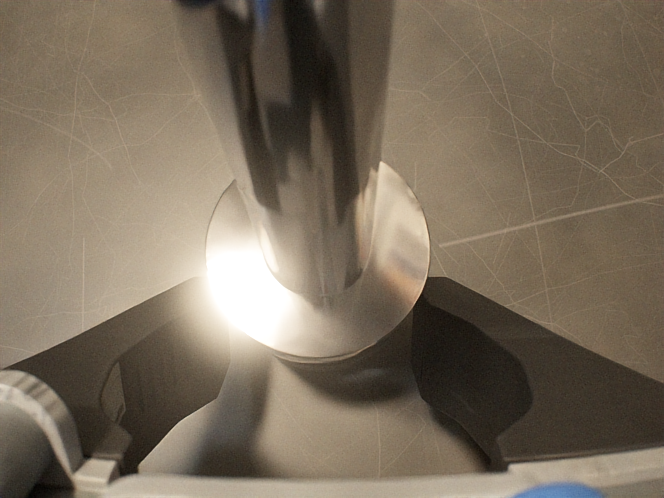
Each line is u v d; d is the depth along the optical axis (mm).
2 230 181
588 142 184
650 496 56
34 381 60
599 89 191
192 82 196
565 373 85
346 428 158
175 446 158
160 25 206
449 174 181
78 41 206
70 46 205
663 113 187
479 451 154
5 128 194
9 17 214
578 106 188
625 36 199
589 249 172
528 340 98
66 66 202
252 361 165
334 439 157
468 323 109
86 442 67
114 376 90
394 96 191
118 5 211
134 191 183
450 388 116
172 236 178
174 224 179
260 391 162
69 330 169
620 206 176
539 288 169
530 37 198
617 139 184
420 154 184
